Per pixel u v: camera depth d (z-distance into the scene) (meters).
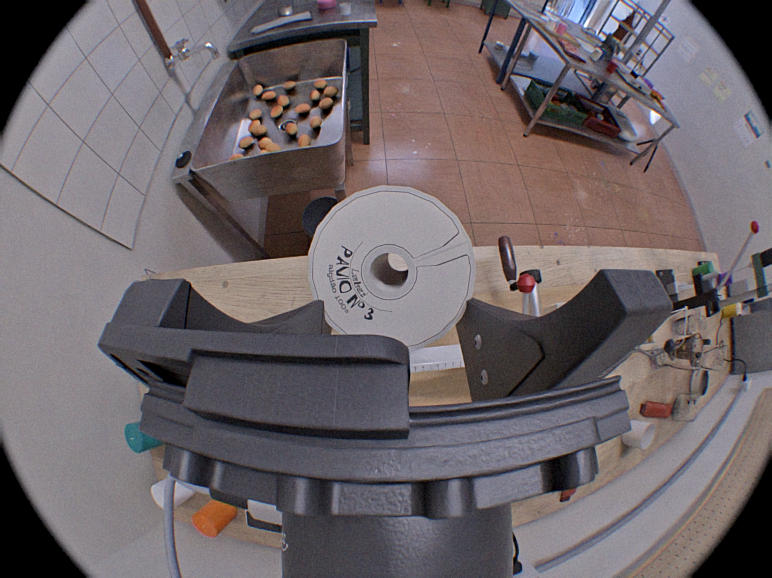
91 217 0.312
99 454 0.245
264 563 0.318
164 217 0.603
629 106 2.132
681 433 0.436
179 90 0.528
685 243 1.680
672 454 0.373
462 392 0.451
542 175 1.647
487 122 1.725
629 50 0.997
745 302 0.567
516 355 0.077
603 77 0.952
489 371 0.100
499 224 1.537
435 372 0.457
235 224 0.983
